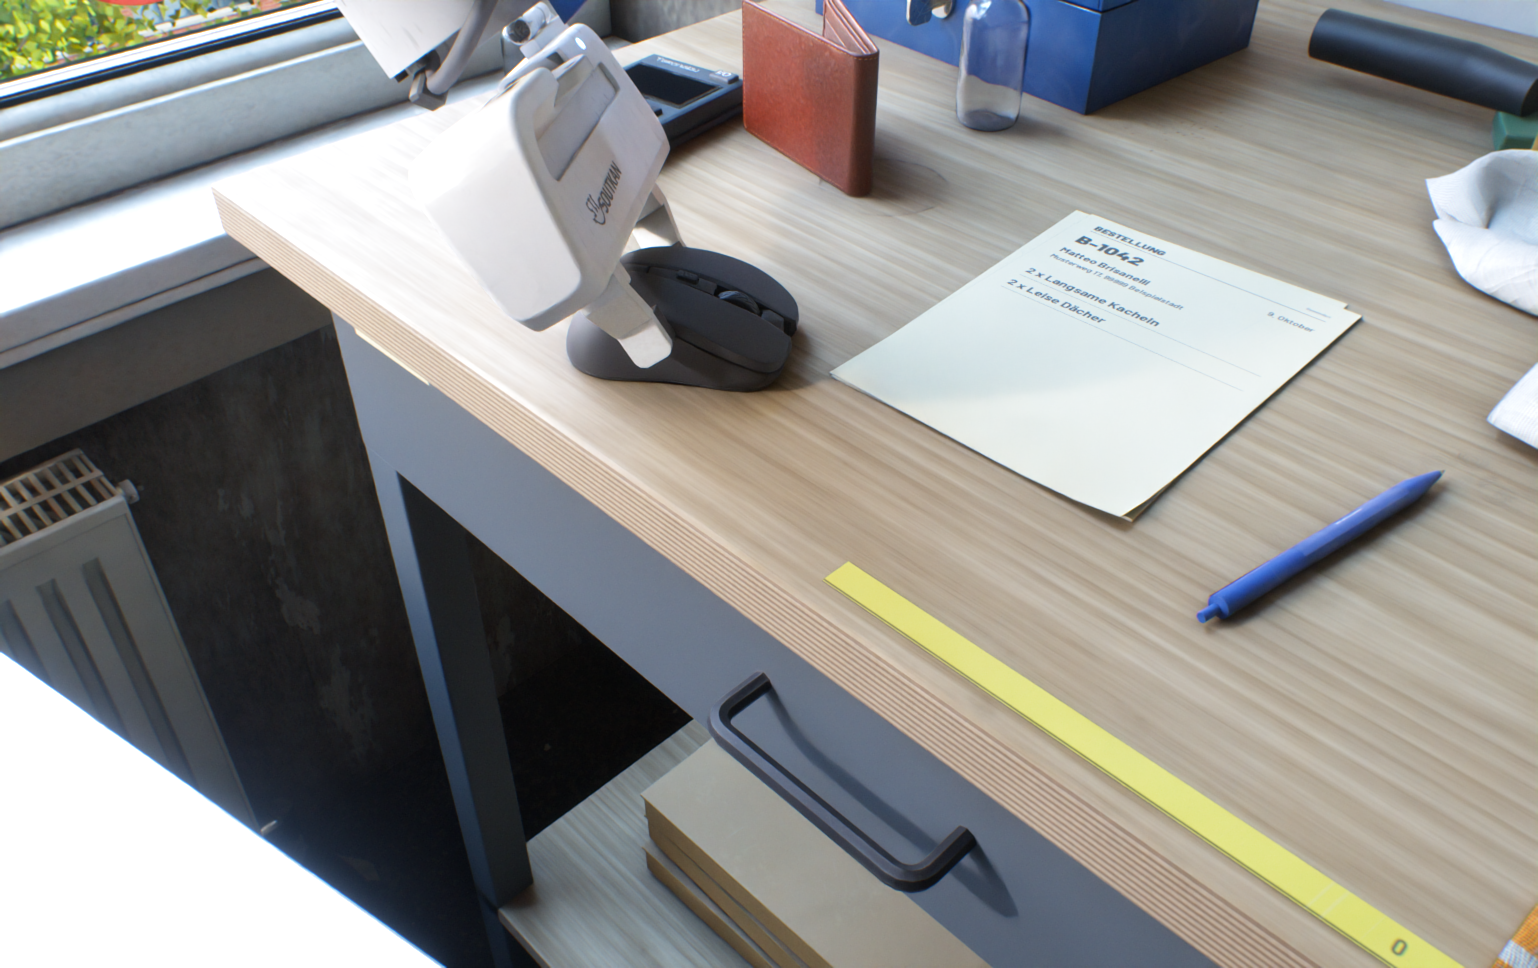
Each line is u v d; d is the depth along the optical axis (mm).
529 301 455
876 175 713
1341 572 455
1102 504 479
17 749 494
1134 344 571
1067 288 610
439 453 692
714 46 874
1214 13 819
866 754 501
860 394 544
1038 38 781
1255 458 508
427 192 447
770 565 459
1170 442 514
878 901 1004
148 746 1087
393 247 649
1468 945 340
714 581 484
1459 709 405
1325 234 656
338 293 637
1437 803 377
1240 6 836
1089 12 745
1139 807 376
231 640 1262
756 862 1032
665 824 1075
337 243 653
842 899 1005
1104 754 391
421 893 1380
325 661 1364
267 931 432
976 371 554
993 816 456
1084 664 421
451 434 668
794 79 697
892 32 874
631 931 1097
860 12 890
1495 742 395
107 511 960
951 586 450
